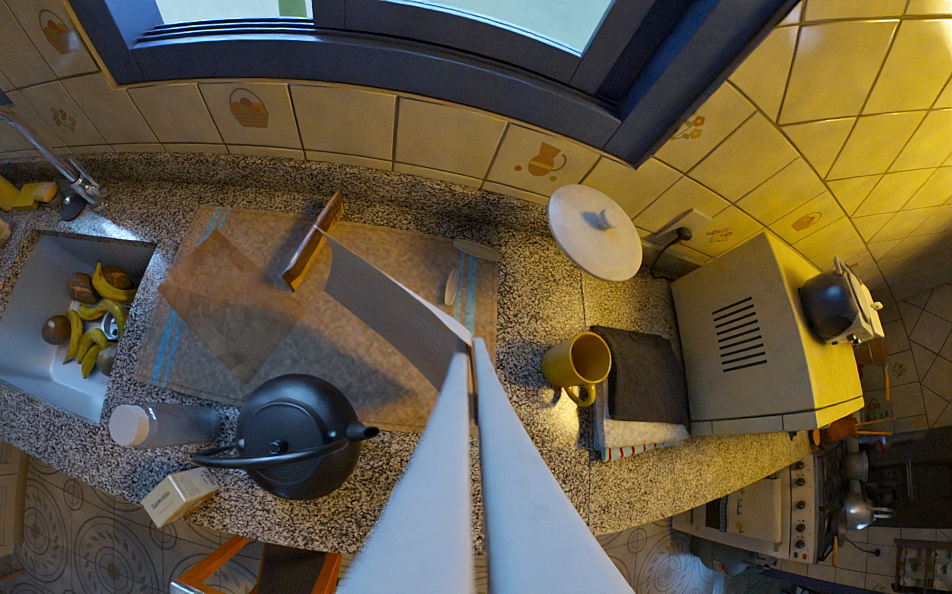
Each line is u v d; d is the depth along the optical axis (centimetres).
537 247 58.4
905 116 15.1
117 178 36.2
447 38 28.5
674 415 47.4
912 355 57.4
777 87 22.3
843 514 57.6
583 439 46.8
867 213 34.3
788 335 35.2
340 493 34.4
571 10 172.4
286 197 47.3
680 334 59.9
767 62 20.1
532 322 52.0
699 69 25.2
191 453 29.4
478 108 36.5
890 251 41.6
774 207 42.2
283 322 39.7
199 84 26.1
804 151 29.0
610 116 35.1
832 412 30.5
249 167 40.8
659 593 114.4
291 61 27.5
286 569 62.6
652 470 48.0
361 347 42.1
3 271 21.0
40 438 18.7
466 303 49.3
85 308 39.7
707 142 33.8
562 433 46.2
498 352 48.2
